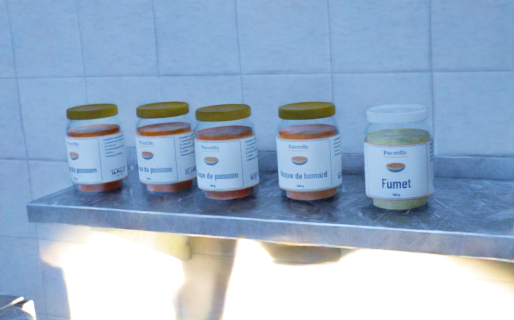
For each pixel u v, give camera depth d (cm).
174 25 137.9
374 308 133.3
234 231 110.6
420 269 128.5
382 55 123.8
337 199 115.2
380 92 125.1
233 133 116.6
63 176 154.9
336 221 105.1
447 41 119.2
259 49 132.2
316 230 105.3
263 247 139.7
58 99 151.5
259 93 133.8
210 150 115.7
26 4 150.0
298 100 131.2
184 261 144.2
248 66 133.6
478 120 119.8
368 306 133.6
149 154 122.6
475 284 125.2
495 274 123.6
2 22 153.3
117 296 155.5
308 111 111.2
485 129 119.6
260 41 131.8
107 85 146.2
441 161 123.0
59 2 146.8
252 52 132.8
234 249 142.2
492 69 117.4
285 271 138.8
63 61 149.2
